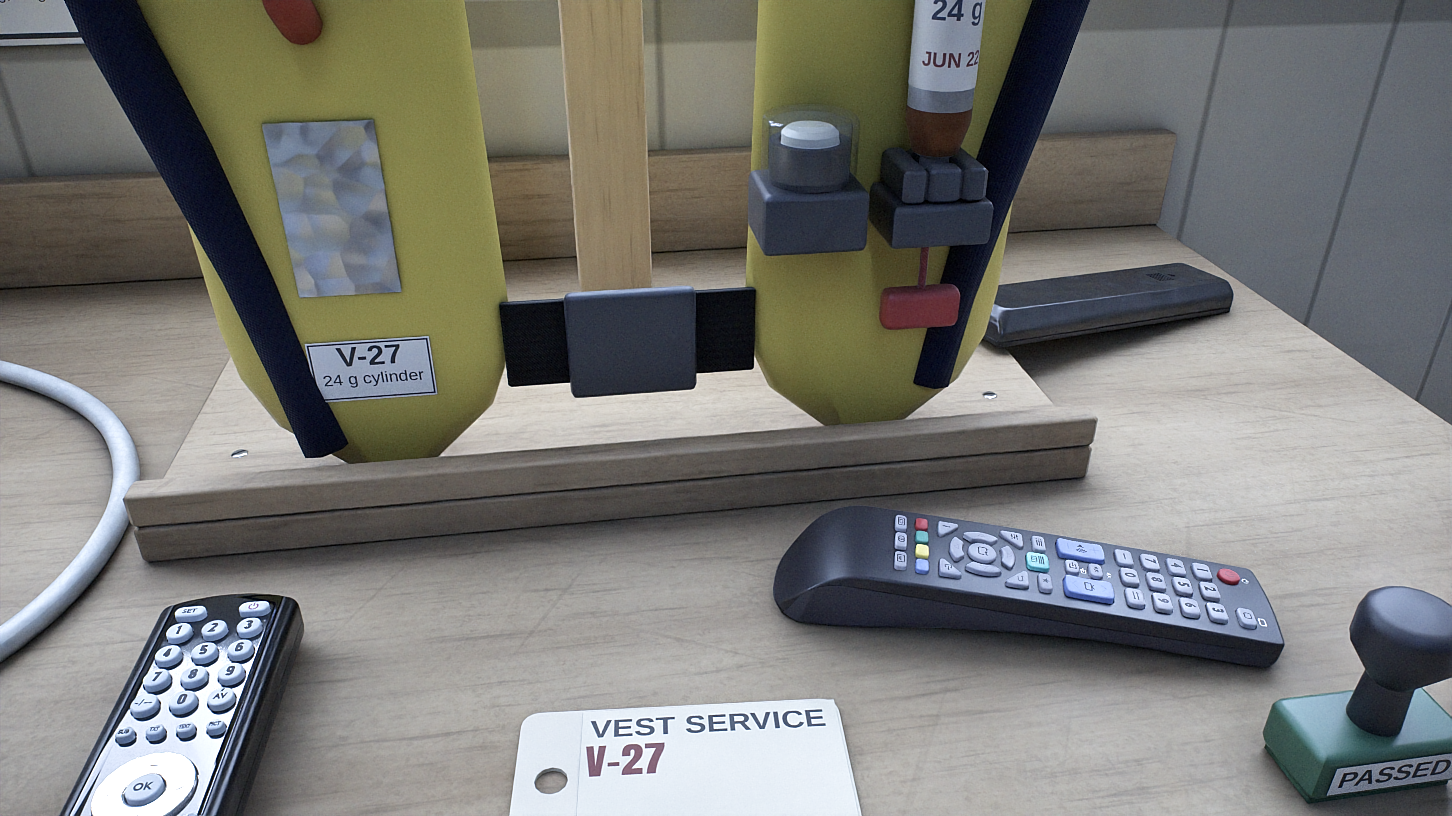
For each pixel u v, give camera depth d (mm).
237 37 378
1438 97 808
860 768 349
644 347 458
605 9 508
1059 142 757
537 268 725
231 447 489
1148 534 462
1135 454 519
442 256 430
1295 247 854
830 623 408
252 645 365
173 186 392
